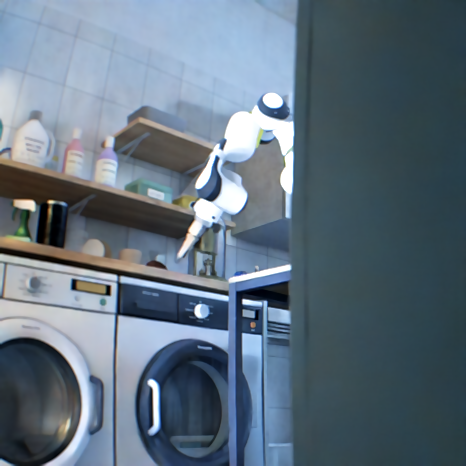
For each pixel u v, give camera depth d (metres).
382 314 0.421
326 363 0.443
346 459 0.425
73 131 2.031
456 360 0.386
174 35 2.718
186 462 1.896
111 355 1.765
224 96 2.966
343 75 0.466
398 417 0.405
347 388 0.431
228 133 2.098
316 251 0.460
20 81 2.021
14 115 2.007
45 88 2.126
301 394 0.455
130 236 2.462
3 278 1.494
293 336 0.466
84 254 1.722
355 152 0.450
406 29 0.437
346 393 0.431
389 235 0.425
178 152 2.499
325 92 0.475
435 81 0.418
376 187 0.435
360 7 0.466
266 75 3.244
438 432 0.388
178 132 2.357
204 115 2.850
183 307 2.007
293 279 0.472
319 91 0.479
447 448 0.383
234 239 2.952
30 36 2.042
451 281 0.394
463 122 0.402
